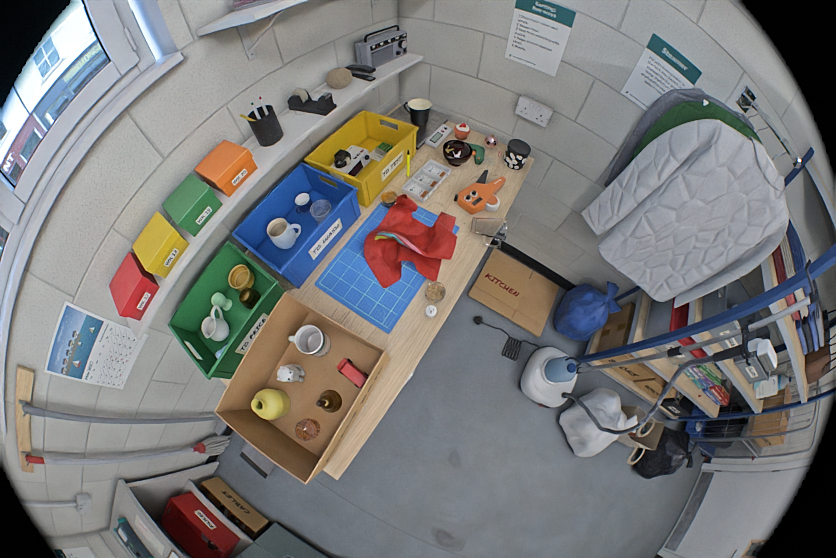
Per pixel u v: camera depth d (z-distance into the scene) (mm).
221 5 280
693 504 875
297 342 700
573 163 980
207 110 480
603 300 1291
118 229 410
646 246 683
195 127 481
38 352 199
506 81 839
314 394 730
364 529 1214
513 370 1572
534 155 1081
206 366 643
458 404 1508
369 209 959
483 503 1273
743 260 395
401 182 1004
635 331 1095
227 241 752
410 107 984
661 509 1033
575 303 1436
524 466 1350
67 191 222
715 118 283
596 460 1317
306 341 770
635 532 1001
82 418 336
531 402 1496
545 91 780
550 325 1669
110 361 485
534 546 1113
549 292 1726
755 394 490
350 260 883
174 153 469
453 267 876
